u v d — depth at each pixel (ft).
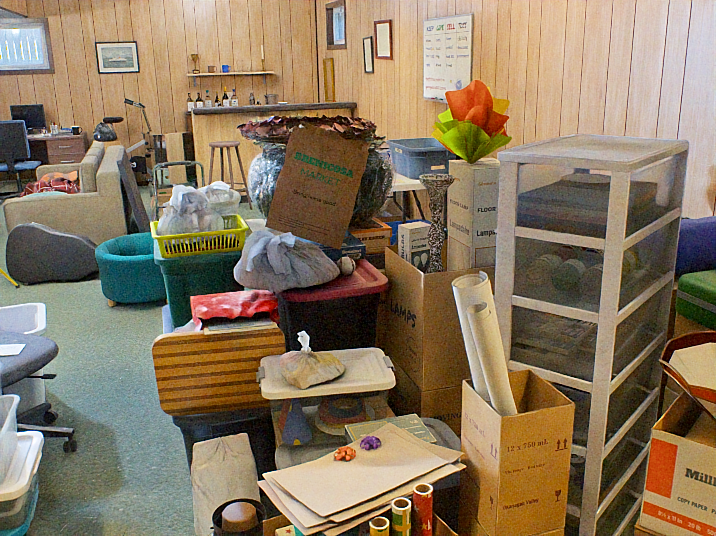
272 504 8.442
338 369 7.139
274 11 29.430
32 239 16.661
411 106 20.250
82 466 9.294
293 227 8.964
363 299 8.383
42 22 27.037
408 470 5.782
